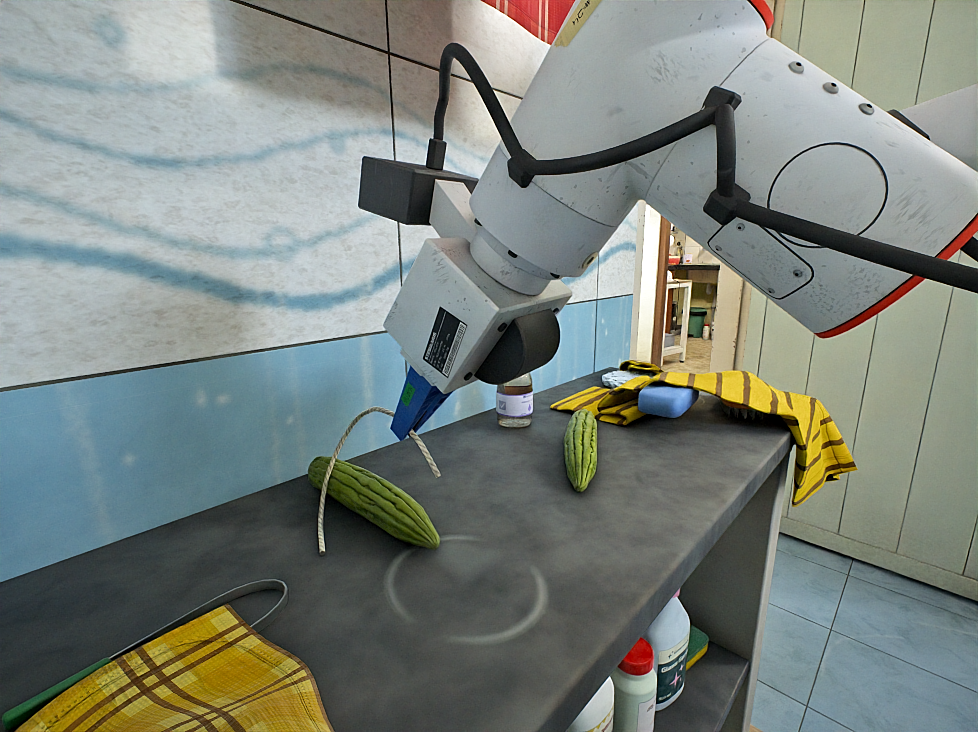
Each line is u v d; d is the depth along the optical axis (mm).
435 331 278
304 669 271
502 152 241
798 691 1103
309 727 225
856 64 1335
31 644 294
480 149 633
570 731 552
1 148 321
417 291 279
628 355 1037
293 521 426
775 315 1586
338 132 489
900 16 1258
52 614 319
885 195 171
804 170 179
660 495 464
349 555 377
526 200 234
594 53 200
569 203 230
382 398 579
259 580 350
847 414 1493
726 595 835
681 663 741
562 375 860
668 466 526
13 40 317
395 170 284
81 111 346
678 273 5967
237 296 442
